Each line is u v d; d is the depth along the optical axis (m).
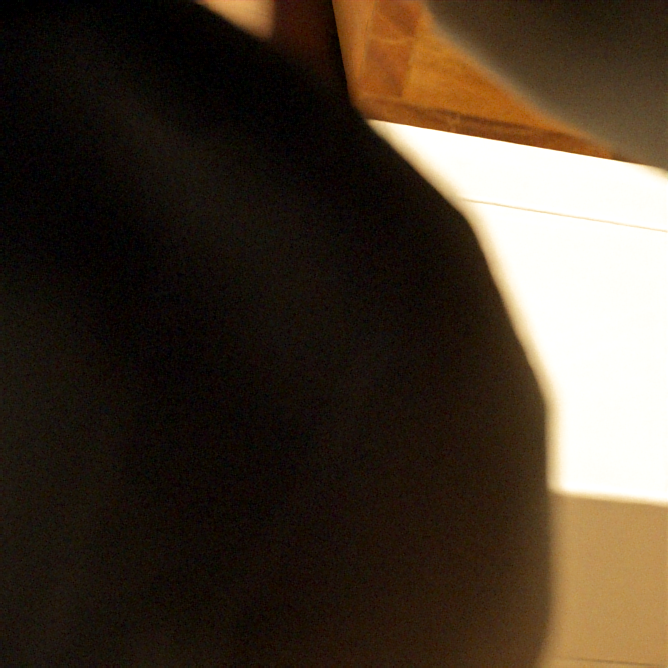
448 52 0.263
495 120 0.268
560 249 0.144
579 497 0.093
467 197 0.155
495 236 0.143
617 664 0.097
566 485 0.093
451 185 0.158
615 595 0.095
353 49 0.291
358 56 0.272
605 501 0.093
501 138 0.269
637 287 0.137
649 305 0.133
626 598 0.096
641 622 0.096
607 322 0.125
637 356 0.119
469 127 0.267
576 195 0.166
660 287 0.139
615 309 0.129
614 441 0.101
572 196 0.165
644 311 0.131
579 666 0.096
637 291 0.136
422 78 0.264
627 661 0.097
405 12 0.260
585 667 0.096
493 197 0.157
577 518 0.093
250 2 0.390
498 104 0.267
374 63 0.262
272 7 0.390
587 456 0.098
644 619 0.096
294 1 0.408
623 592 0.095
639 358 0.119
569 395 0.107
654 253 0.150
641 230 0.158
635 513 0.094
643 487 0.095
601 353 0.118
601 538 0.094
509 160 0.175
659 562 0.095
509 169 0.171
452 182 0.159
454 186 0.158
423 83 0.264
